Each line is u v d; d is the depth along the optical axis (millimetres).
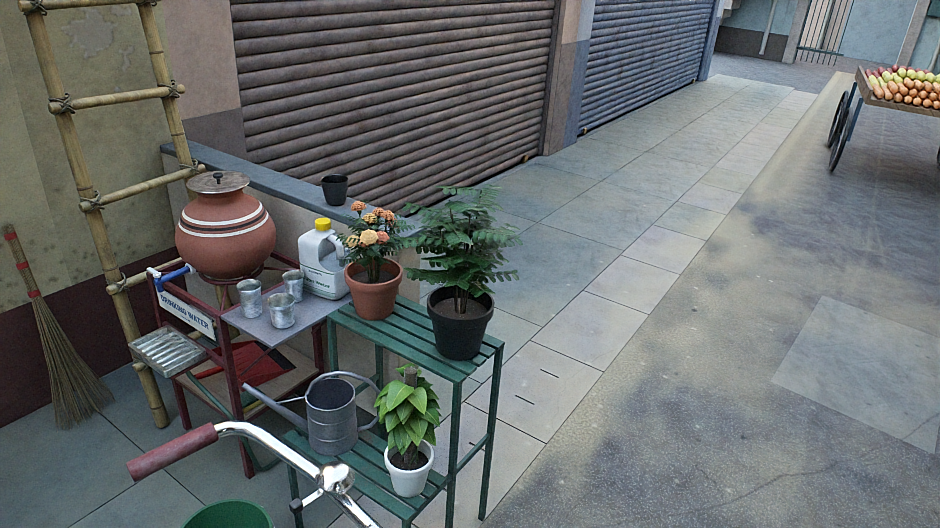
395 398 1365
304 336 2257
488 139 4667
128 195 1964
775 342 3014
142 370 2108
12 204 1975
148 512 1904
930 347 3050
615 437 2356
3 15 1777
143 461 786
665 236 4080
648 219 4323
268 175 2129
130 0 1861
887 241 4265
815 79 10649
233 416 1914
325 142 3244
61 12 1913
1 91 1841
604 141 6031
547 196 4594
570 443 2313
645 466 2228
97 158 2173
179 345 1855
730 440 2373
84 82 2048
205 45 2390
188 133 2451
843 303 3411
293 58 2879
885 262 3944
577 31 5177
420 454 1559
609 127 6530
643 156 5671
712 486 2157
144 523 1866
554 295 3296
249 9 2594
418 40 3603
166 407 2337
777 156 6003
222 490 2007
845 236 4292
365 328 1645
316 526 1911
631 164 5429
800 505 2094
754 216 4513
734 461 2272
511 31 4449
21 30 1832
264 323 1702
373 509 1986
